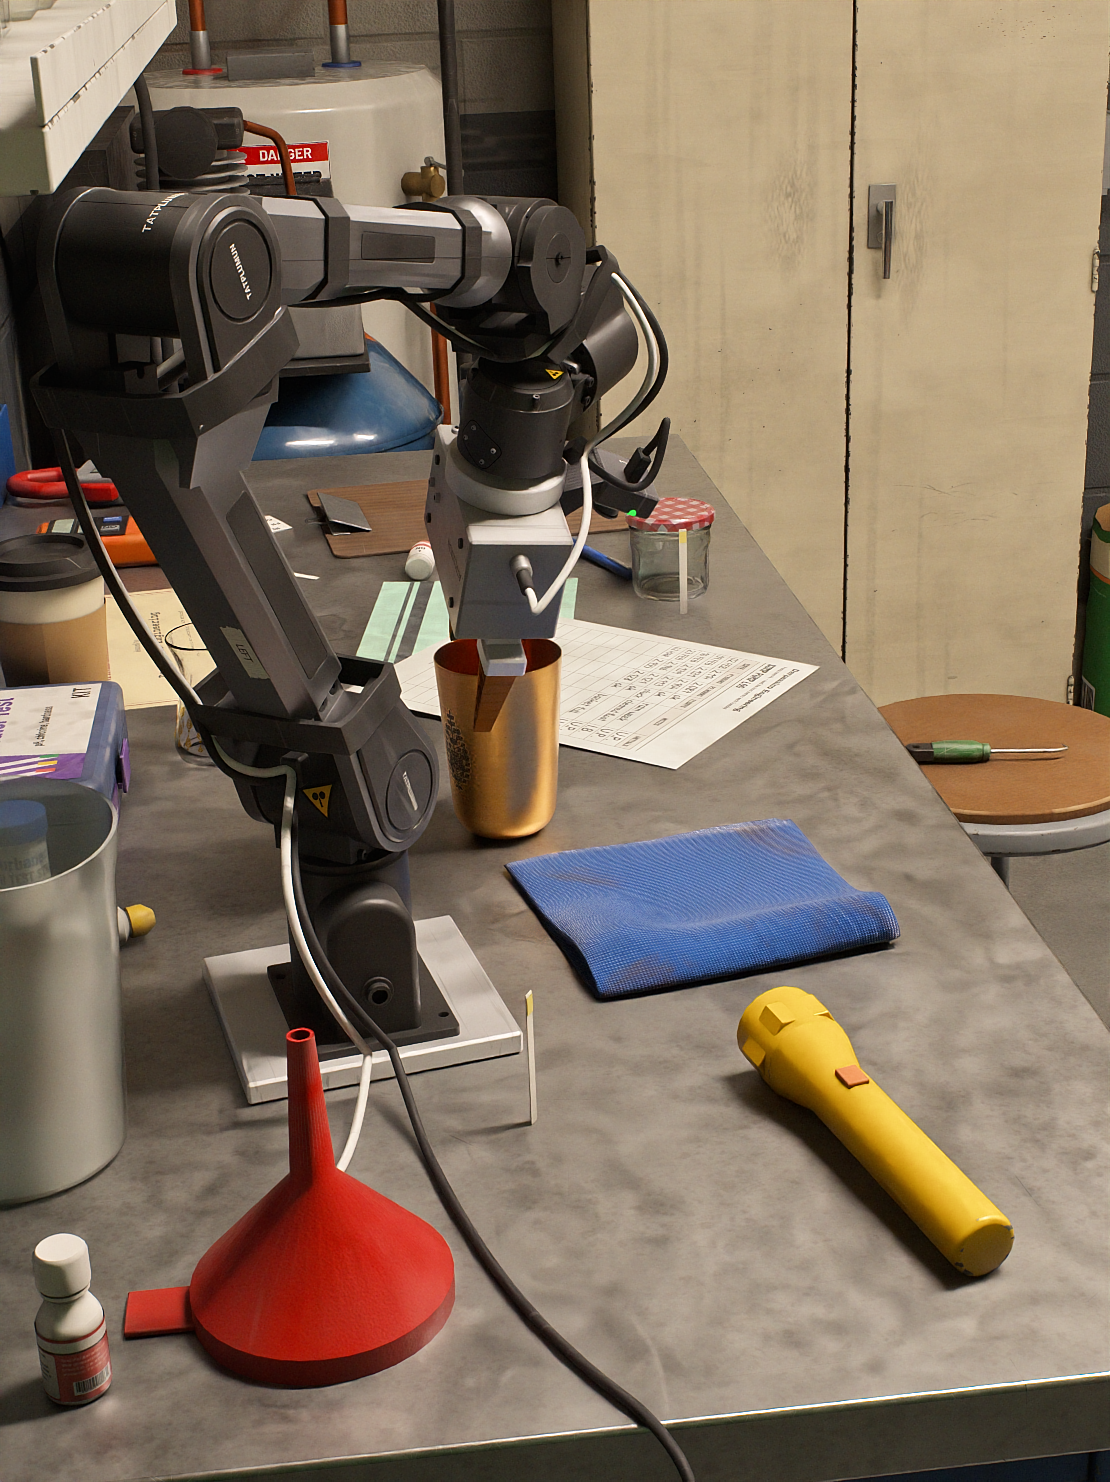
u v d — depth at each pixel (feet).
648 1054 3.500
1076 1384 2.721
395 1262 2.831
